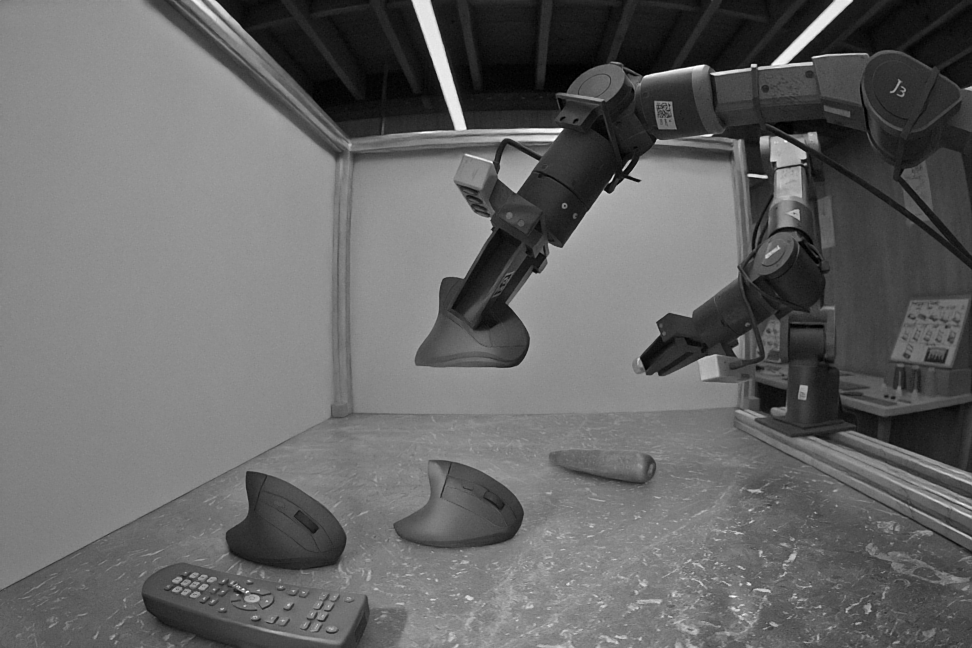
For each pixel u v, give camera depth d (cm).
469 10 203.8
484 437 86.3
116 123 36.3
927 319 156.4
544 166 39.9
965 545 25.1
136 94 38.5
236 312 65.2
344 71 254.0
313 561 36.4
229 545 37.4
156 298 46.7
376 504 53.0
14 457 23.8
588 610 31.2
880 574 27.4
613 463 59.9
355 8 195.6
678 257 104.8
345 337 104.9
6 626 13.5
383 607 31.6
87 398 34.8
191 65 47.6
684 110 35.1
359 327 107.7
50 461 28.5
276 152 75.2
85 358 34.8
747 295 51.0
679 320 54.9
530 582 35.9
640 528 45.3
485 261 38.9
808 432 62.5
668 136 38.3
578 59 283.4
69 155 30.3
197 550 36.3
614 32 220.4
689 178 104.3
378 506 52.4
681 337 56.2
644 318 105.4
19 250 25.4
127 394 41.1
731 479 57.1
